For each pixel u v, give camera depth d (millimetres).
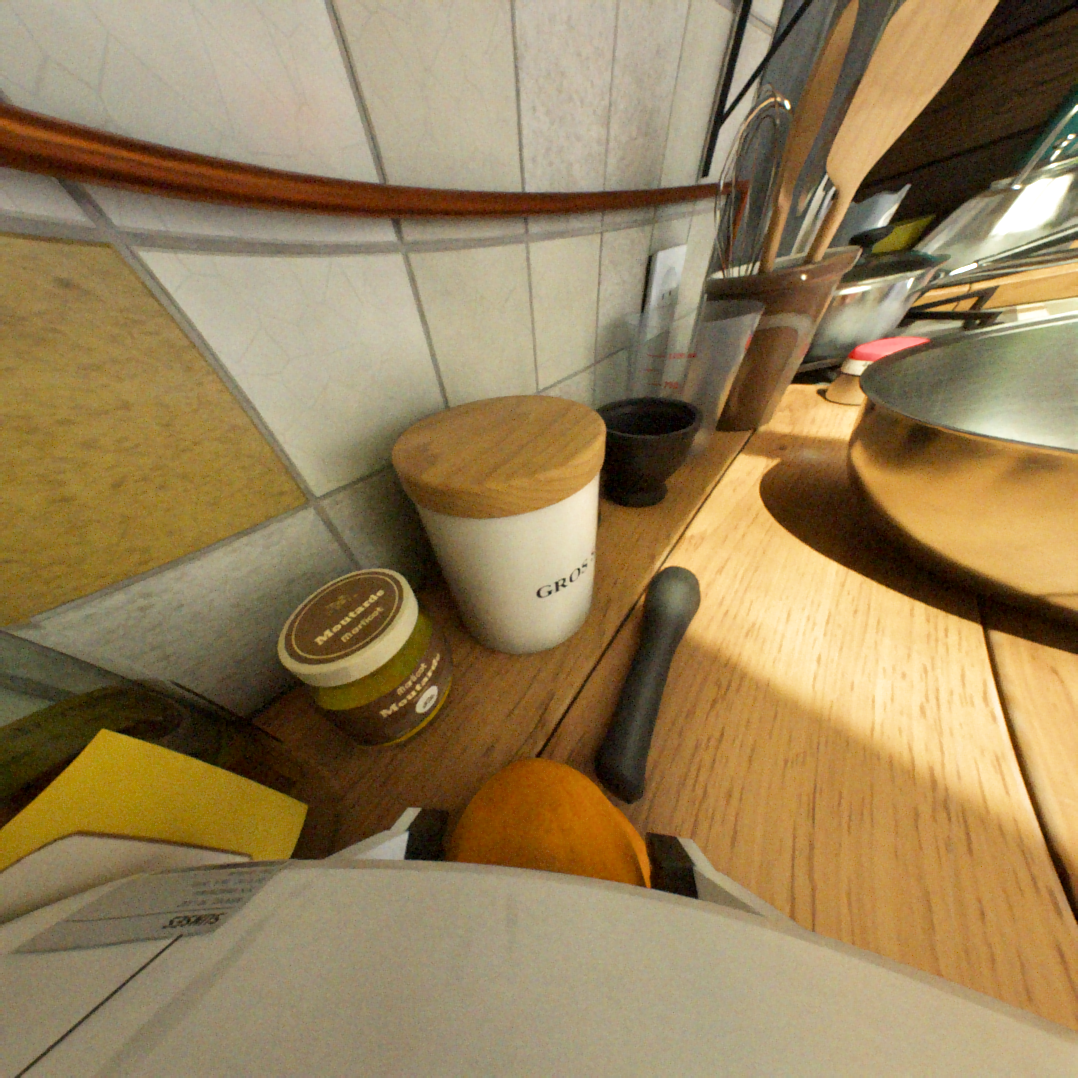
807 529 283
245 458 164
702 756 169
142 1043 53
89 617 150
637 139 305
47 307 122
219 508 164
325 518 203
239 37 136
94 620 152
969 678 192
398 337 198
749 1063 51
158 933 67
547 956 59
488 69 197
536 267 261
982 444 167
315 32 148
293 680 224
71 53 118
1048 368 265
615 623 230
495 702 197
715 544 280
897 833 151
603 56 252
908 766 165
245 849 118
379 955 59
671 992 57
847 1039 57
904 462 196
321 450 187
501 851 101
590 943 61
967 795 159
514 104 212
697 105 356
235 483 165
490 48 195
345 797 173
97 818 87
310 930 63
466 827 114
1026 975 132
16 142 105
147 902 73
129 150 114
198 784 104
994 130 1040
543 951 59
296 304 160
